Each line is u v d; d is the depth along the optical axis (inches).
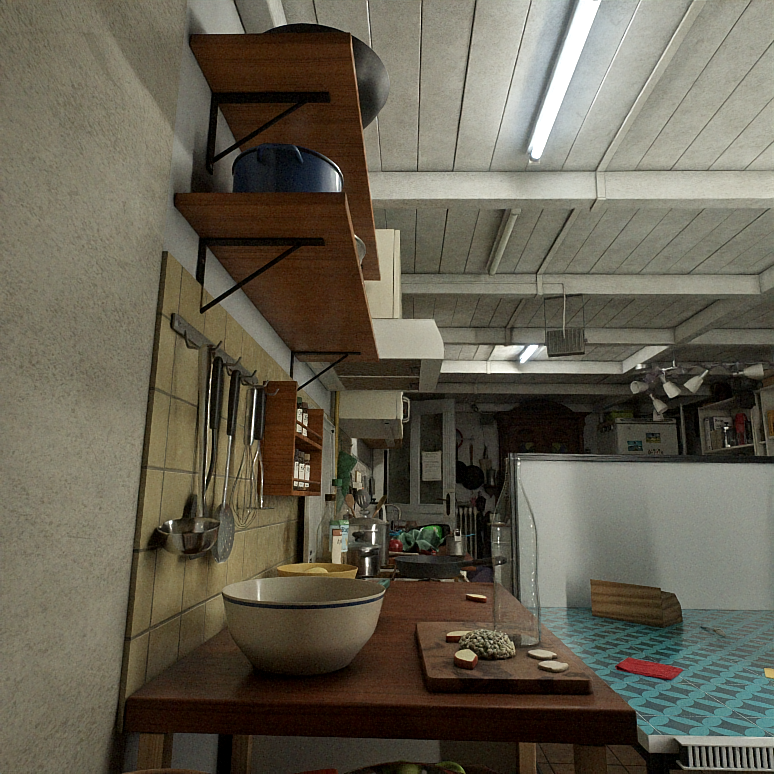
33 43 21.00
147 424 30.18
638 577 93.45
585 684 29.04
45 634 21.97
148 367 30.46
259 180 36.55
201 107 37.85
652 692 51.96
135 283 28.94
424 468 232.49
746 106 61.47
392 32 52.38
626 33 52.09
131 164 28.43
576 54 51.61
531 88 59.13
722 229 89.36
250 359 48.88
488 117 63.72
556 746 106.92
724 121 63.94
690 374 173.28
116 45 26.90
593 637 72.46
